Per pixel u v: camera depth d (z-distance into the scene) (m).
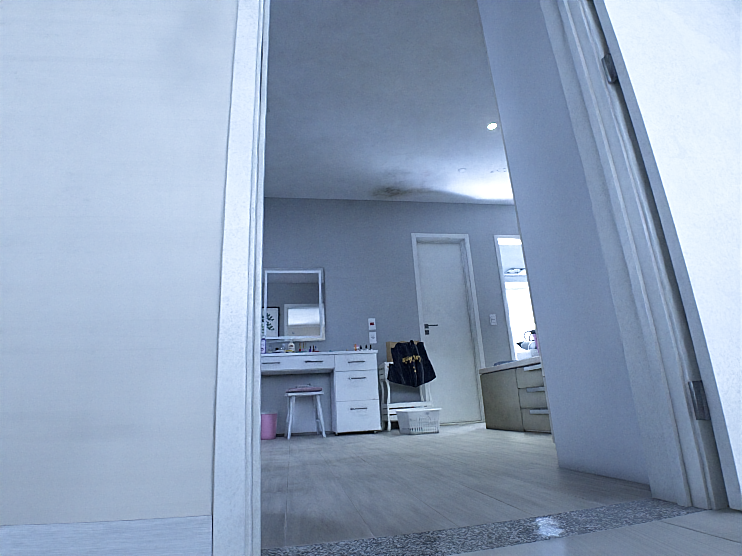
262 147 0.925
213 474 0.688
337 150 4.036
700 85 1.064
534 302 1.645
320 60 2.954
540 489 1.158
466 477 1.425
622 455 1.184
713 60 1.100
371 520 0.966
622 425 1.187
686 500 0.855
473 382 4.738
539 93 1.593
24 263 0.731
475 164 4.413
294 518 1.017
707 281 0.889
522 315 8.940
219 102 0.896
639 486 1.083
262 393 4.195
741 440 0.792
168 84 0.888
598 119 1.129
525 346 3.033
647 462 0.977
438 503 1.090
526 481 1.281
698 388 0.853
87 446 0.666
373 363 4.035
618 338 1.209
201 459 0.691
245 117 0.883
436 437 3.067
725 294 0.884
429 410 3.463
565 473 1.355
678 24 1.127
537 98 1.608
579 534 0.760
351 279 4.726
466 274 5.057
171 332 0.743
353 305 4.642
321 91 3.255
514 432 3.022
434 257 5.111
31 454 0.648
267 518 1.028
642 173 1.033
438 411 3.485
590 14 1.184
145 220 0.793
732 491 0.780
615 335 1.221
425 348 4.628
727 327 0.861
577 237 1.390
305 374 4.322
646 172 1.037
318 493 1.307
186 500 0.669
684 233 0.919
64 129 0.818
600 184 1.142
